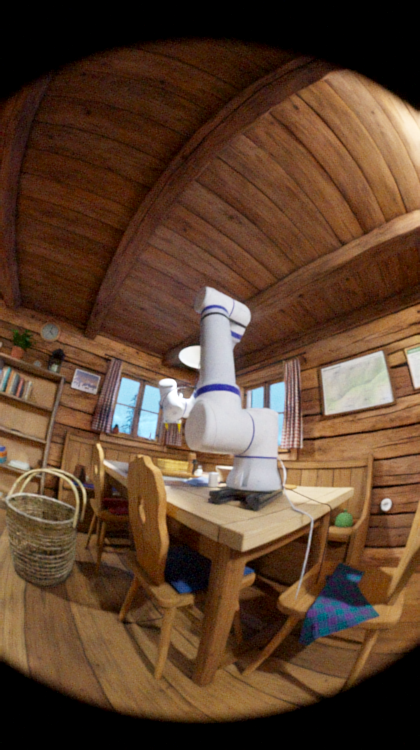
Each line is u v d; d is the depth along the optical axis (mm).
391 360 1165
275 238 1101
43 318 1966
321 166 568
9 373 1480
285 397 1802
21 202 735
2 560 494
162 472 1162
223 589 346
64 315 2100
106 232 1135
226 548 401
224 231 1119
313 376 1758
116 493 1623
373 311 1359
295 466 1571
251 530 331
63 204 862
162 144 588
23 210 803
